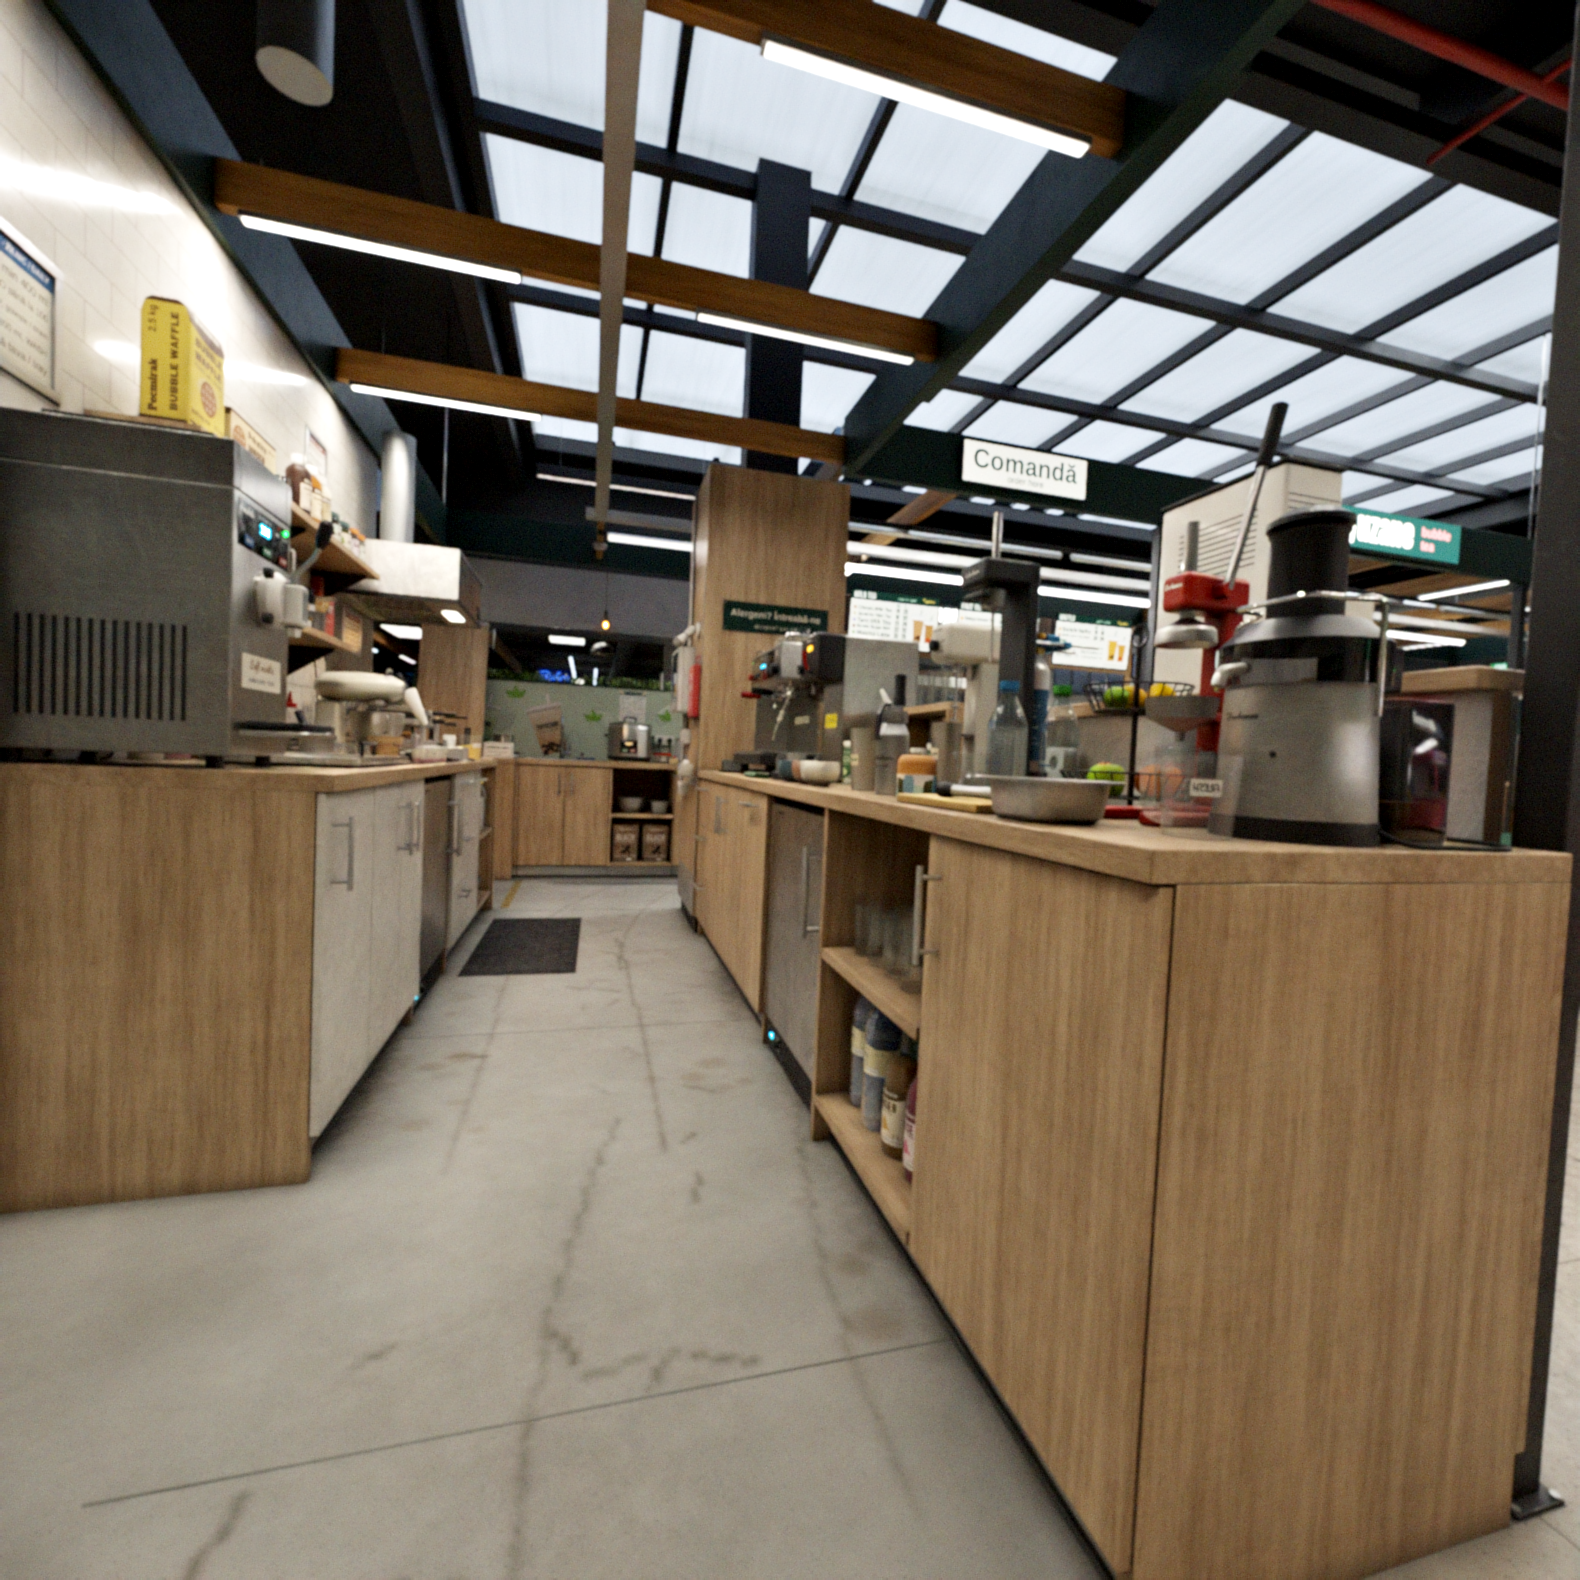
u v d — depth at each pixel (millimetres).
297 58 2017
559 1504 935
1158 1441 794
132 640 1489
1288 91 3144
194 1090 1520
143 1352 1135
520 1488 953
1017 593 1699
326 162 4295
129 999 1482
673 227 4860
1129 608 7582
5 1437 990
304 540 2722
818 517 4048
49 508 1442
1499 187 3593
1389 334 5661
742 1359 1173
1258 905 798
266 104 3919
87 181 1725
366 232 2334
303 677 3119
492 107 3813
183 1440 997
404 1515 913
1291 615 936
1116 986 820
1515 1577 899
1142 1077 778
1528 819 997
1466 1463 932
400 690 3065
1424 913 867
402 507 3687
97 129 1752
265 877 1537
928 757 1631
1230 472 8331
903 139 4096
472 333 5445
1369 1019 851
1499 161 3464
